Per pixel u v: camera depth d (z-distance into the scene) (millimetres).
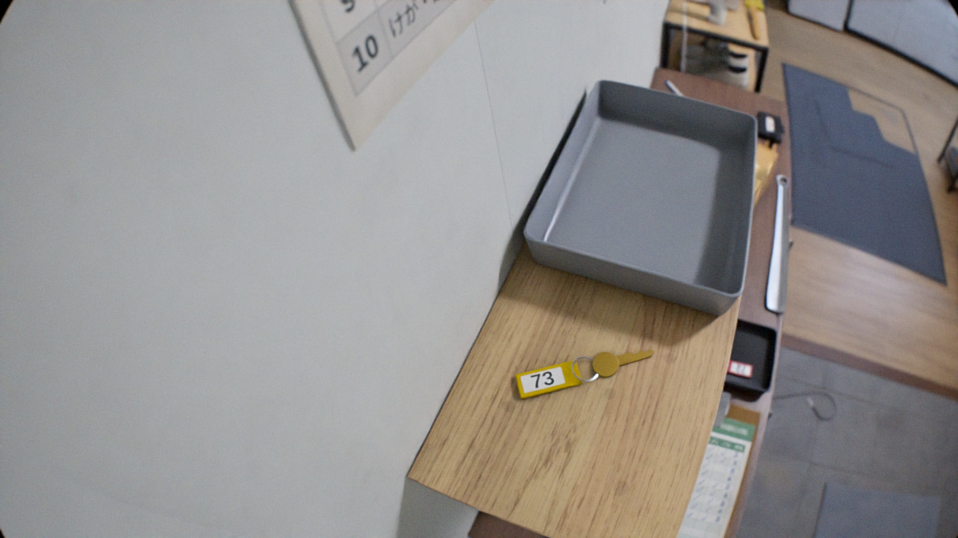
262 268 181
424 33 228
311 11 156
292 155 179
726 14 1163
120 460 126
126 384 127
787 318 1656
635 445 358
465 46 274
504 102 350
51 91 79
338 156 205
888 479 1188
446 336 374
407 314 306
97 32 85
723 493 608
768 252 824
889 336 1496
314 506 256
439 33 240
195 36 118
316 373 232
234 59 136
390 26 202
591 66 555
